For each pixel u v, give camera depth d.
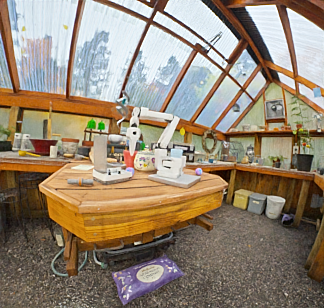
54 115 1.005
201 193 0.363
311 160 0.999
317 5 0.242
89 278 0.507
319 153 1.117
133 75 1.206
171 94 1.467
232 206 1.947
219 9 0.792
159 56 1.135
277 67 1.215
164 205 0.308
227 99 1.950
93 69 0.990
